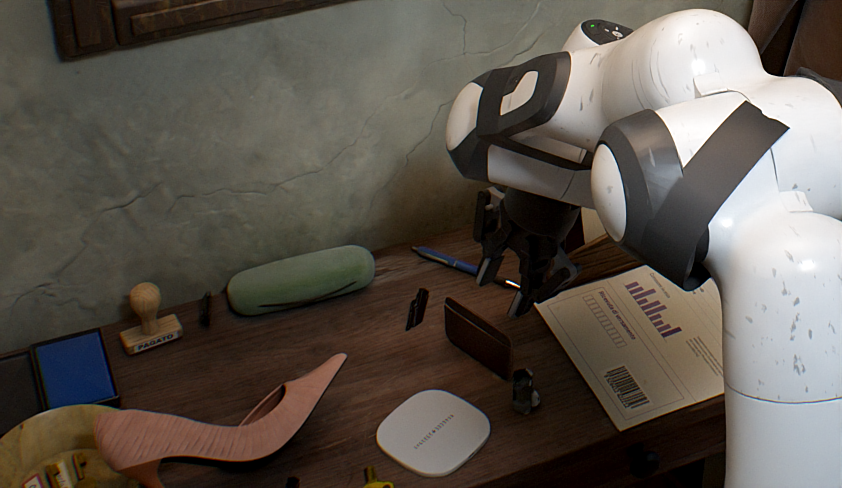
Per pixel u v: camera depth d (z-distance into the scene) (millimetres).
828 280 1135
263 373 1843
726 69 1272
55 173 1763
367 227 1992
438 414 1802
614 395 1841
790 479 1151
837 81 1263
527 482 1833
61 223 1797
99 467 1719
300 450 1760
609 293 1969
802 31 1976
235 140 1845
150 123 1785
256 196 1897
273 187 1901
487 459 1764
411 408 1807
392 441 1769
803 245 1141
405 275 1979
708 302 1966
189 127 1809
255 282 1900
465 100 1562
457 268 1989
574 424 1810
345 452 1761
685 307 1956
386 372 1855
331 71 1857
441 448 1765
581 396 1843
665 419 1824
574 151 1561
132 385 1819
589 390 1850
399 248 2016
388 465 1750
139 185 1818
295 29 1807
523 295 1786
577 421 1813
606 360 1882
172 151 1815
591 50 1412
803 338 1133
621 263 1998
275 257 1953
